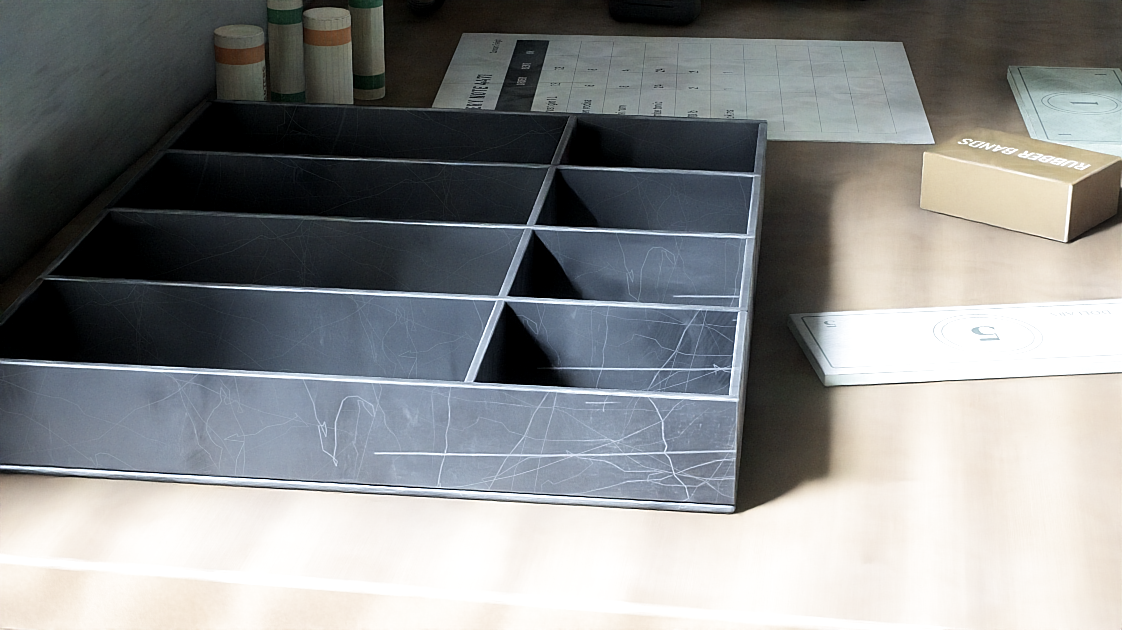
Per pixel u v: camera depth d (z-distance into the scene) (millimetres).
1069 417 852
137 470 793
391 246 930
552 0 1486
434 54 1353
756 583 726
